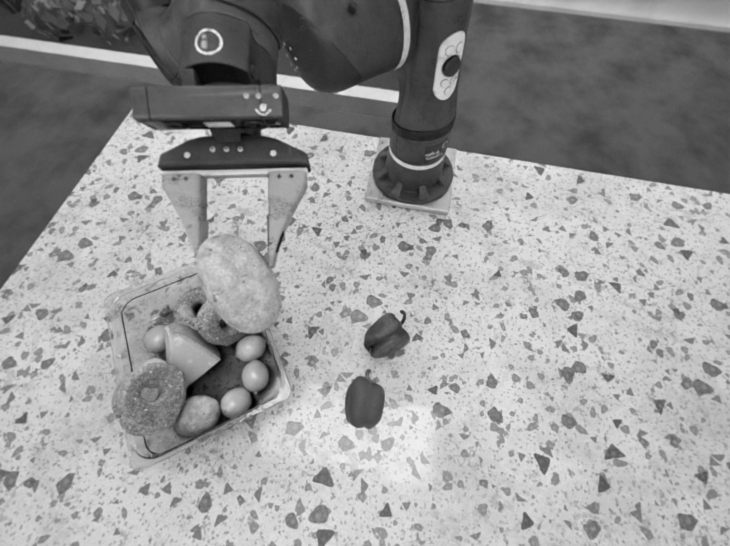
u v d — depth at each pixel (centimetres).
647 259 75.2
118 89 213.1
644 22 247.6
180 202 31.1
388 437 59.7
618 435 60.0
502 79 219.5
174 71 39.6
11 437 59.3
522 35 239.9
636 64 226.9
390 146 73.7
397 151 71.5
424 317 69.1
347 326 68.2
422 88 58.1
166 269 73.4
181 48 27.8
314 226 78.4
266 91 26.3
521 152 192.5
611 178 85.0
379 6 48.9
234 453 58.5
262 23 31.7
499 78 219.9
